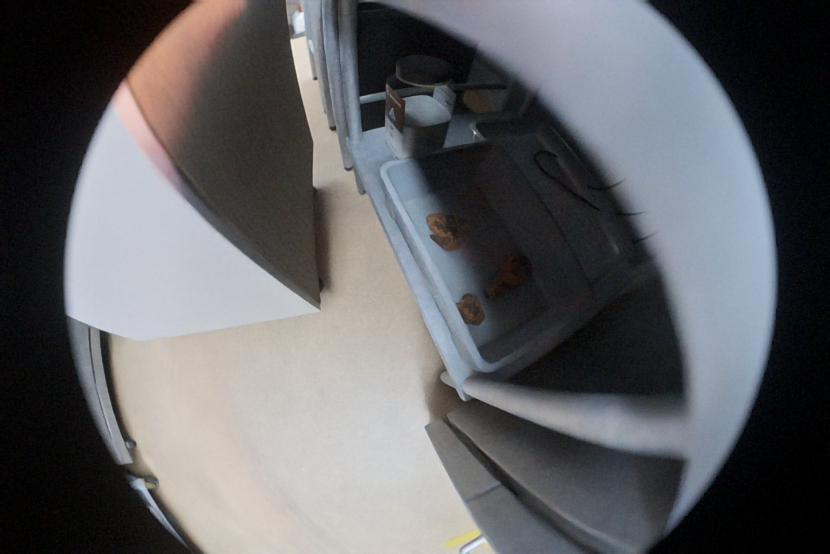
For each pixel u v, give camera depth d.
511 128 0.655
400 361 0.694
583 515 0.088
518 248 0.551
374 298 0.742
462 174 0.549
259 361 0.636
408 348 0.708
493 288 0.494
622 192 0.579
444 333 0.479
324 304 0.718
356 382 0.661
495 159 0.507
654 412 0.077
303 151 0.565
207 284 0.263
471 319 0.470
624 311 0.511
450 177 0.541
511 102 0.836
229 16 0.080
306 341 0.678
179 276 0.214
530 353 0.484
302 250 0.482
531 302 0.515
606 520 0.066
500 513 0.147
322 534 0.456
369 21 0.380
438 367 0.700
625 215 0.553
